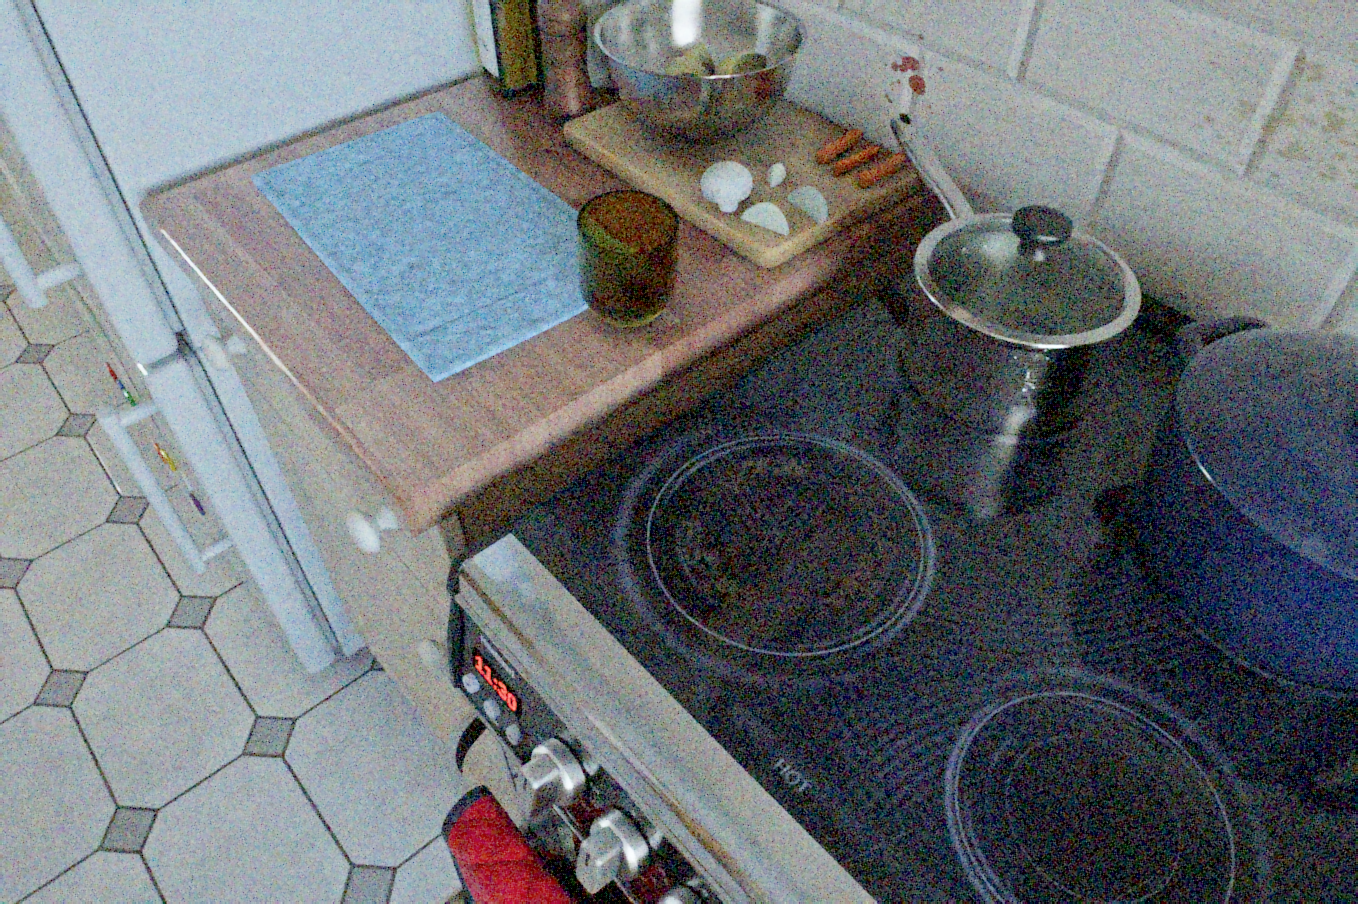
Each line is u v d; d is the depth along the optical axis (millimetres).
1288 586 488
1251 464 503
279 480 1225
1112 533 614
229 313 768
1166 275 763
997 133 818
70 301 2238
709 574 590
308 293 773
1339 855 467
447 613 799
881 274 901
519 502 706
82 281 1017
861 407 696
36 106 802
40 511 1779
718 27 947
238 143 946
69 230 881
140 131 874
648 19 931
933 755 507
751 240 793
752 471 651
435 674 789
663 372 742
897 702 529
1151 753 507
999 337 614
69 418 1957
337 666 1554
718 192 793
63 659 1555
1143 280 783
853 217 837
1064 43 731
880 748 510
